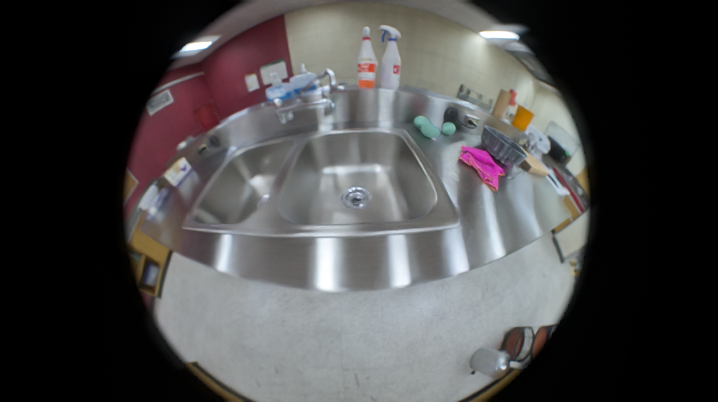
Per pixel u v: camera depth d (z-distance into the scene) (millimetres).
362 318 785
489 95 1795
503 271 820
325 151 535
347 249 210
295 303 841
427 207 297
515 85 1210
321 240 220
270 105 391
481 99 1961
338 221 459
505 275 789
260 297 837
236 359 422
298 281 178
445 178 307
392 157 536
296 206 364
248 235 222
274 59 1456
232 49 910
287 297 865
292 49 1379
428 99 444
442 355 521
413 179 386
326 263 197
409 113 510
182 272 785
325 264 196
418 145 409
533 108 1339
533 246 866
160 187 823
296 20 879
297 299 862
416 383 406
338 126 518
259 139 530
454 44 1116
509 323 484
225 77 1354
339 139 503
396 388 402
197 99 1179
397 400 323
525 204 244
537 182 321
